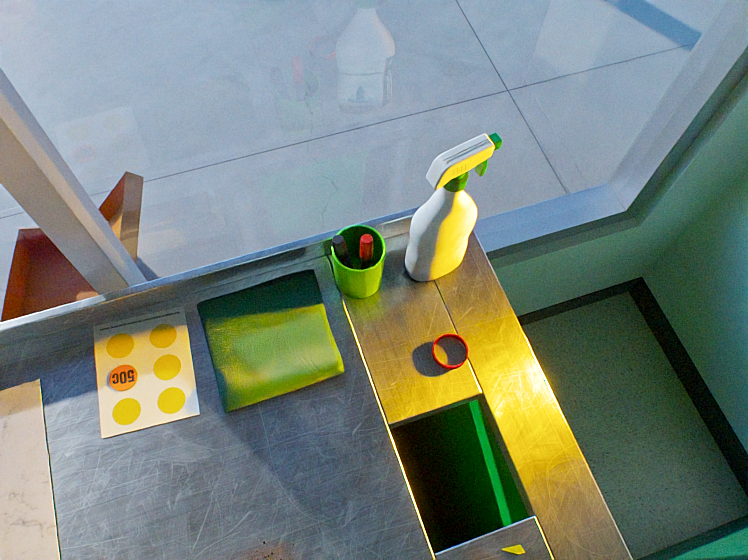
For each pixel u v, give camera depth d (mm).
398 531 818
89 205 908
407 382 909
